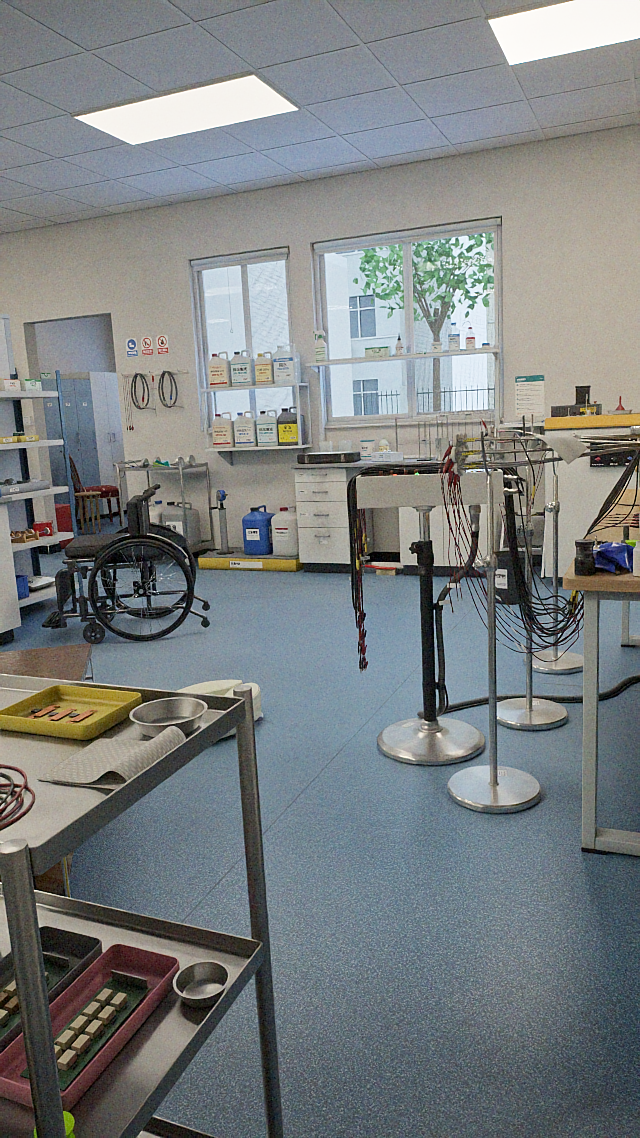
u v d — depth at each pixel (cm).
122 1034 95.9
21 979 70.1
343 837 239.7
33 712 109.2
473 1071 152.9
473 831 239.2
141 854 236.1
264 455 693.5
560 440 230.3
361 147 559.8
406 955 186.5
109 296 722.1
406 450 644.9
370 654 418.2
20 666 274.2
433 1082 150.9
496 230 590.7
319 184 630.9
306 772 284.5
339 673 390.4
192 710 104.6
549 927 193.7
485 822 244.0
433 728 298.9
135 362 724.8
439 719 316.3
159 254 695.3
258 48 400.7
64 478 1004.9
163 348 710.8
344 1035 163.5
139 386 727.9
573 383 587.7
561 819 243.4
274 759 296.6
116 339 727.8
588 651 214.2
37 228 737.0
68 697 113.5
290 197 641.7
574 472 526.0
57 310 746.0
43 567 730.0
